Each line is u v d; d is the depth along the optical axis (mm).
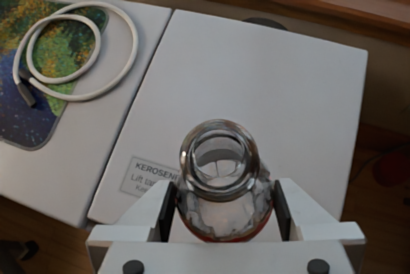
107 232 114
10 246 857
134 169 368
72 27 452
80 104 406
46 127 399
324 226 111
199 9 681
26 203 368
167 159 369
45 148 390
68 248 991
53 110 406
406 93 699
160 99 396
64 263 975
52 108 408
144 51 424
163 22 438
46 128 398
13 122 407
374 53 620
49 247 998
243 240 155
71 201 363
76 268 967
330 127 362
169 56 417
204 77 401
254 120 374
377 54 619
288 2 499
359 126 891
